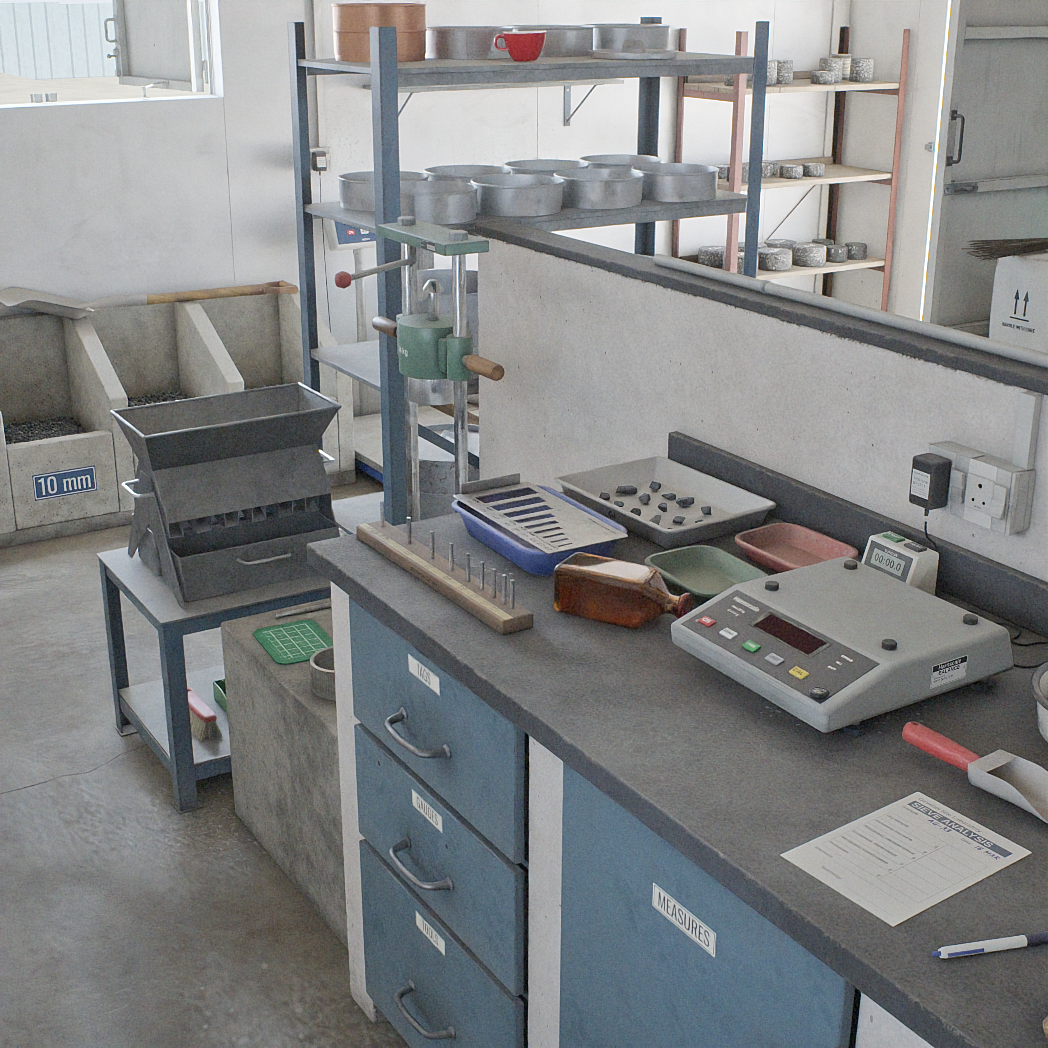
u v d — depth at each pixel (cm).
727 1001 154.4
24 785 326.8
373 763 226.0
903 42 617.2
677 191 340.8
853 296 678.9
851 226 671.7
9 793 323.6
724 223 646.9
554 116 585.5
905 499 217.6
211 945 273.0
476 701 191.9
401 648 209.2
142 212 510.0
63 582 436.9
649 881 163.4
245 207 529.2
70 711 360.1
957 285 515.8
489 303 311.5
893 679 169.5
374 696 220.8
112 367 478.0
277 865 297.9
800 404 233.6
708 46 614.4
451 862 208.0
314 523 334.8
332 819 265.5
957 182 497.6
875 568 211.9
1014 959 132.0
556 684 183.9
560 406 294.8
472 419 563.6
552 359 294.2
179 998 258.6
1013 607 200.6
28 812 316.2
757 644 179.0
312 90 529.3
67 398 509.3
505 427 315.2
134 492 324.3
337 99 535.3
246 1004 257.2
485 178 333.8
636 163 357.4
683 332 256.1
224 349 497.9
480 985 207.2
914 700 172.7
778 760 166.1
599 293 275.9
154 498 310.0
